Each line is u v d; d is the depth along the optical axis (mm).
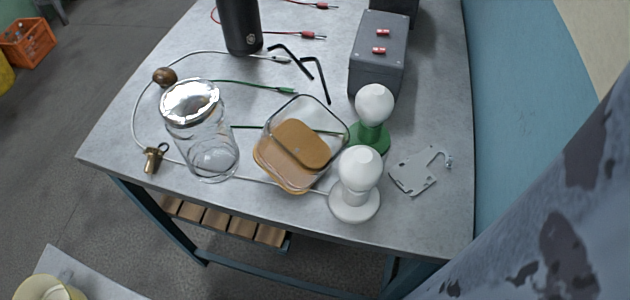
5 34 1941
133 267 1218
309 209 514
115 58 2041
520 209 173
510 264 167
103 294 424
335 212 498
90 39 2223
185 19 844
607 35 227
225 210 529
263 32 784
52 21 2509
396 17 657
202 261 1181
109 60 2034
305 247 1280
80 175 1485
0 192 1411
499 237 190
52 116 1745
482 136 596
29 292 377
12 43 1857
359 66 587
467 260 237
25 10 2207
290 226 503
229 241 1297
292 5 859
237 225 856
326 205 517
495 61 579
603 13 232
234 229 849
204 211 884
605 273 97
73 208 1372
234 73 701
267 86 666
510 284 166
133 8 2445
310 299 1157
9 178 1469
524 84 429
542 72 372
